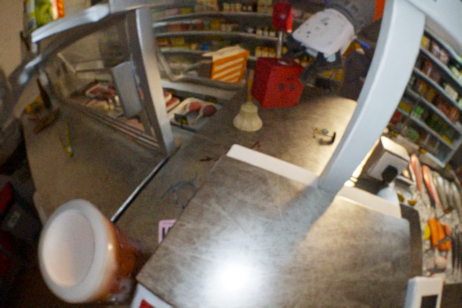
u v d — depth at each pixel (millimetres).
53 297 488
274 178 218
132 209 296
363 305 94
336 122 518
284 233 167
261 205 192
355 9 184
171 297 118
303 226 172
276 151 413
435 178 417
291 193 202
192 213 183
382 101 115
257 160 269
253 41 2404
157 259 143
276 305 114
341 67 236
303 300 115
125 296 125
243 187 209
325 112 558
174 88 924
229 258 150
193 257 149
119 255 127
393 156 279
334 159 191
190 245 157
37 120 558
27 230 687
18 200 649
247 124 459
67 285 78
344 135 175
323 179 216
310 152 413
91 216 130
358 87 752
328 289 118
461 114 832
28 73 628
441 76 954
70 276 92
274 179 217
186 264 143
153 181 345
